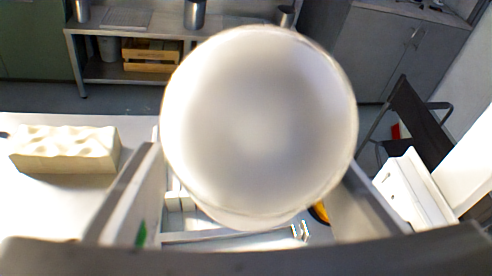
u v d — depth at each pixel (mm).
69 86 1351
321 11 1948
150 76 1535
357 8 1630
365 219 76
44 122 418
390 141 1427
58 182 361
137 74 1501
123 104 1461
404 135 2076
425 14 1901
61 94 1285
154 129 521
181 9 1559
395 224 72
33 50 1076
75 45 1167
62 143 370
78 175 390
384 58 1994
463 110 2242
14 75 1081
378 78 2110
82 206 358
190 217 425
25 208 299
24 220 286
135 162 71
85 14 1137
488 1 2014
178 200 401
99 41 1359
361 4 1621
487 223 940
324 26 1893
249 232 434
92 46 1419
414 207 345
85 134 403
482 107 2088
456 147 346
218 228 416
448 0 2355
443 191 358
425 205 350
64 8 1062
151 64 1530
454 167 346
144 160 73
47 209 320
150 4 1449
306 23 2184
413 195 355
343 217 90
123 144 481
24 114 403
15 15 929
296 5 1853
